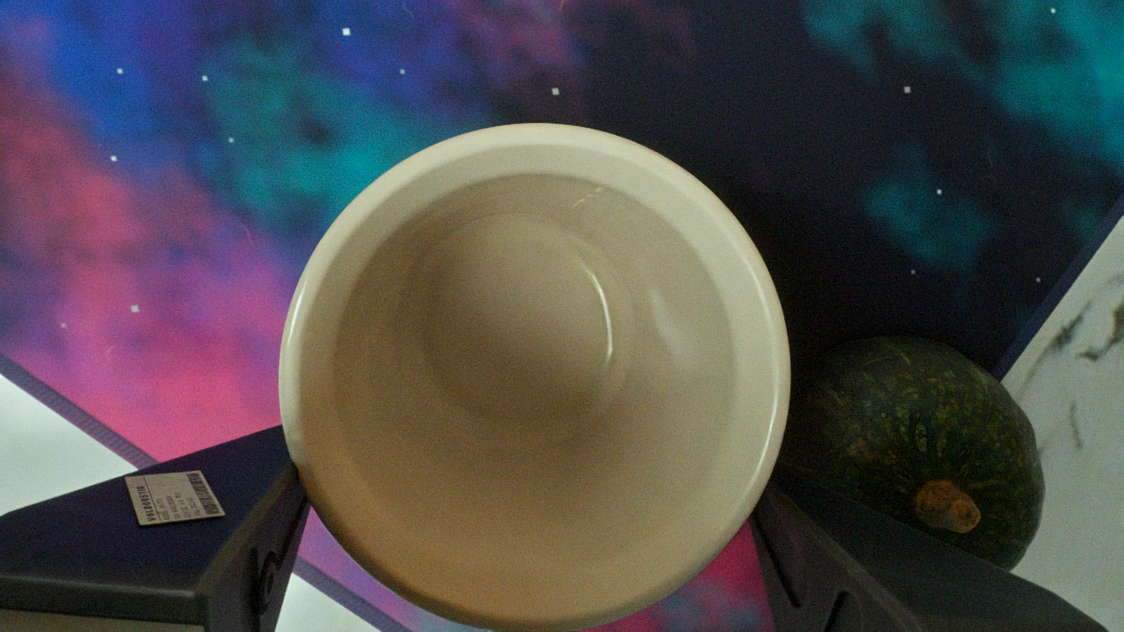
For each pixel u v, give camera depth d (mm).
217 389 198
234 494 93
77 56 187
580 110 202
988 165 215
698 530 117
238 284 196
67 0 186
